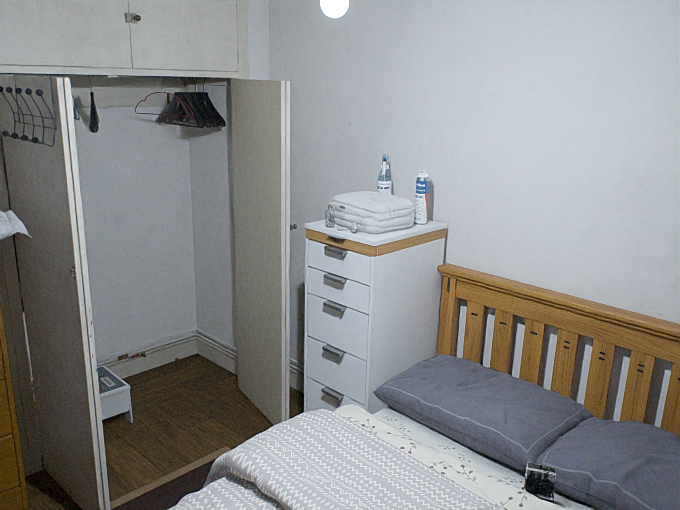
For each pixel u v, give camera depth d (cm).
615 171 226.4
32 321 270.0
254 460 194.9
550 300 243.3
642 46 212.4
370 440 207.3
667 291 221.6
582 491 195.8
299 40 325.7
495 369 271.5
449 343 284.7
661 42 208.1
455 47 262.5
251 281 339.8
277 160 293.9
